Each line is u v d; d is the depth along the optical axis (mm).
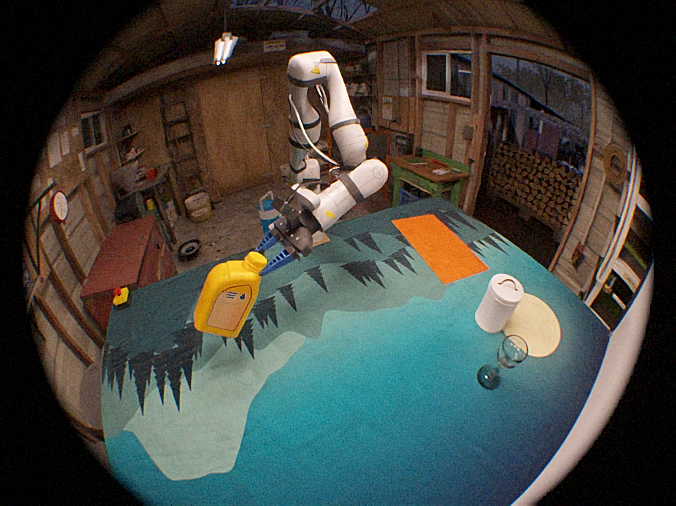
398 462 384
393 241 1016
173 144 2862
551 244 2462
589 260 1170
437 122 2240
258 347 642
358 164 536
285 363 604
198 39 2046
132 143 2453
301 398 525
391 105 2628
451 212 1210
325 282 843
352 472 374
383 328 684
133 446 322
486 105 1569
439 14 1254
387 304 754
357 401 516
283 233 515
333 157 3597
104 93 1297
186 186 3126
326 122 3868
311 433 453
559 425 325
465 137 1864
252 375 572
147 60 1714
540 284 758
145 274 1403
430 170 2076
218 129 3109
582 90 30453
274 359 613
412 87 2241
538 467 254
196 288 831
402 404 500
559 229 2446
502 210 3169
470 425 425
